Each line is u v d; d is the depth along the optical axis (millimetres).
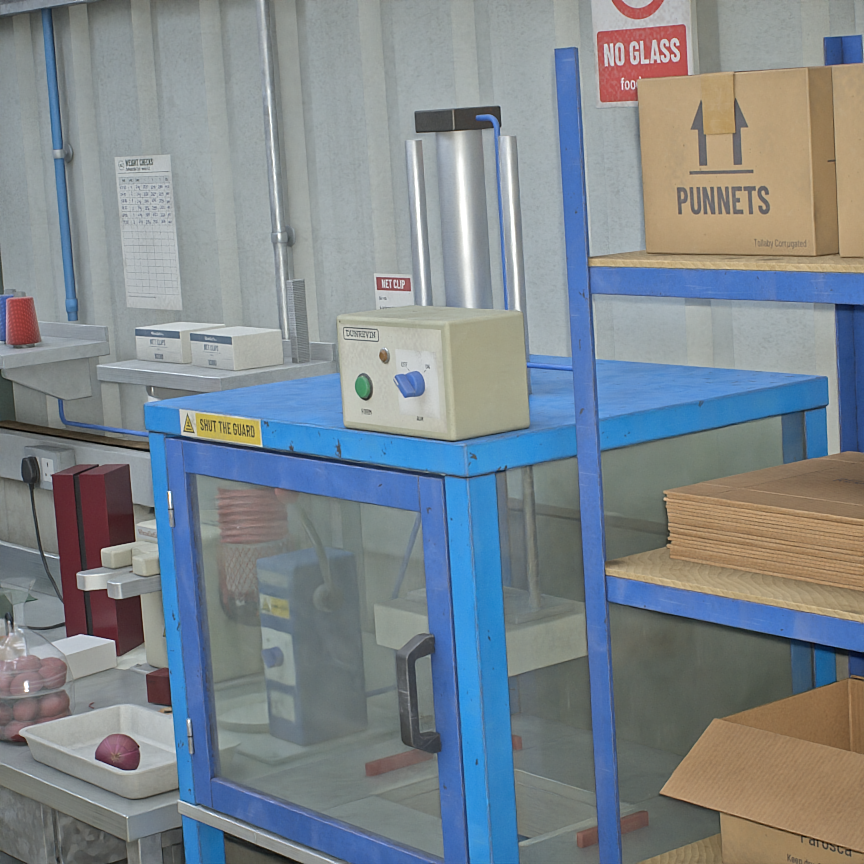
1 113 4760
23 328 4356
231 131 4100
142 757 3420
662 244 2479
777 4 2948
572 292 2503
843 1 2892
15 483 4823
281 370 3710
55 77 4501
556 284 3389
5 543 4827
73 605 4105
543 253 3402
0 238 4846
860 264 2171
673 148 2441
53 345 4384
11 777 3426
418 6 3561
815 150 2290
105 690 3857
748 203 2362
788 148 2307
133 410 4483
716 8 3076
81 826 3415
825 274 2201
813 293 2218
